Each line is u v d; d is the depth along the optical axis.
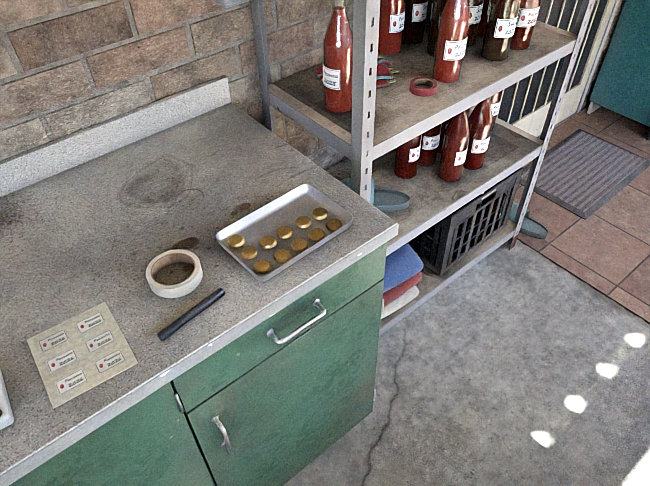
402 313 1.862
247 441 1.182
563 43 1.569
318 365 1.206
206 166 1.181
